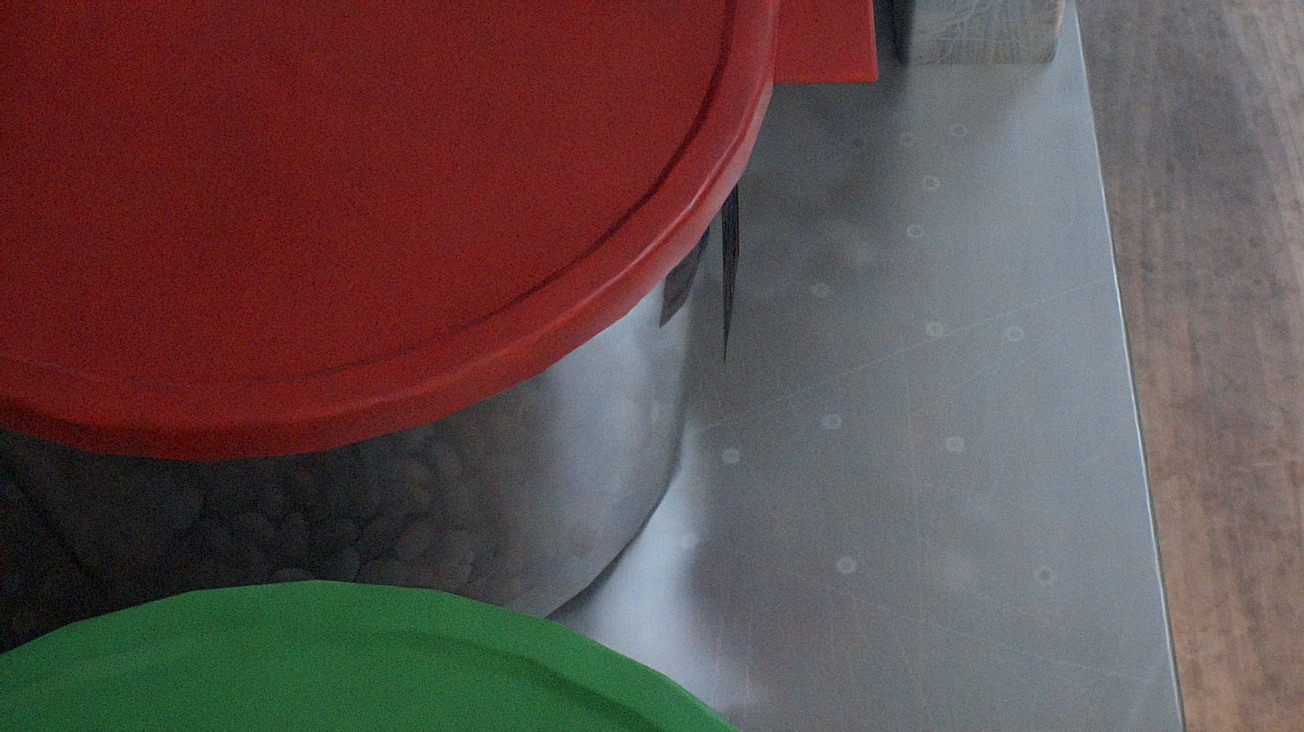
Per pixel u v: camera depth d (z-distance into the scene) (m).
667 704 0.278
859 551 0.428
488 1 0.353
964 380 0.451
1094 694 0.409
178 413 0.305
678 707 0.277
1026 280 0.465
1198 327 0.663
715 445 0.443
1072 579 0.423
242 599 0.288
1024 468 0.438
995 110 0.493
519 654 0.282
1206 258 0.679
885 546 0.428
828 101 0.496
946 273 0.467
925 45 0.496
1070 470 0.437
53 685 0.282
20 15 0.354
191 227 0.327
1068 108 0.493
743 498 0.436
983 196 0.479
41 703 0.282
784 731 0.406
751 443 0.443
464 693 0.281
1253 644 0.601
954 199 0.478
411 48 0.347
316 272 0.322
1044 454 0.440
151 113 0.341
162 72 0.346
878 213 0.477
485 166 0.333
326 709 0.281
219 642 0.286
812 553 0.428
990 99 0.495
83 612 0.424
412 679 0.283
